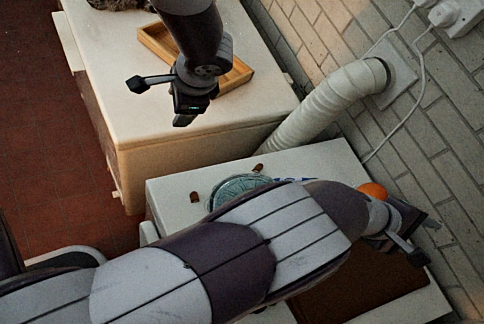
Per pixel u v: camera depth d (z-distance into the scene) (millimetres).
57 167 1805
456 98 827
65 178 1788
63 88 2003
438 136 898
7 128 1841
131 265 236
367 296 938
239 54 1243
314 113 1024
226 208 281
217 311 237
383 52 952
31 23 2152
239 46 1258
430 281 1012
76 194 1765
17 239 1625
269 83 1213
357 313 919
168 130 1061
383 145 1069
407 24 879
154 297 221
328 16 1110
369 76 917
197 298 231
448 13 717
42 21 2173
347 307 916
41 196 1728
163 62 1165
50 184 1761
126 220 1756
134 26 1206
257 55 1257
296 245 266
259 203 276
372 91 944
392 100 976
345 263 967
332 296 920
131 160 1145
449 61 814
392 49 924
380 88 947
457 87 816
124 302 215
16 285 201
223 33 561
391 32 927
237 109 1142
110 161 1498
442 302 992
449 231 954
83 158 1851
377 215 555
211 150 1273
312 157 1117
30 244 1627
